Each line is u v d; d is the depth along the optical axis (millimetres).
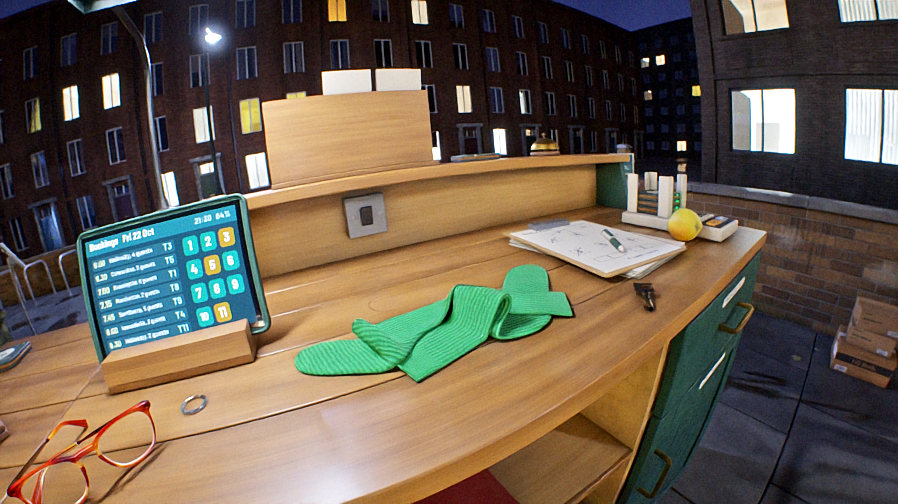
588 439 476
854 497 448
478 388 259
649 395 396
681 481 837
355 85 575
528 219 891
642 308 351
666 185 639
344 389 266
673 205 682
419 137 659
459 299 362
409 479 174
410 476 176
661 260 473
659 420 405
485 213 827
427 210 748
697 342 395
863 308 892
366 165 619
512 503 361
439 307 398
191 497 138
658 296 373
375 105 598
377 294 475
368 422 226
